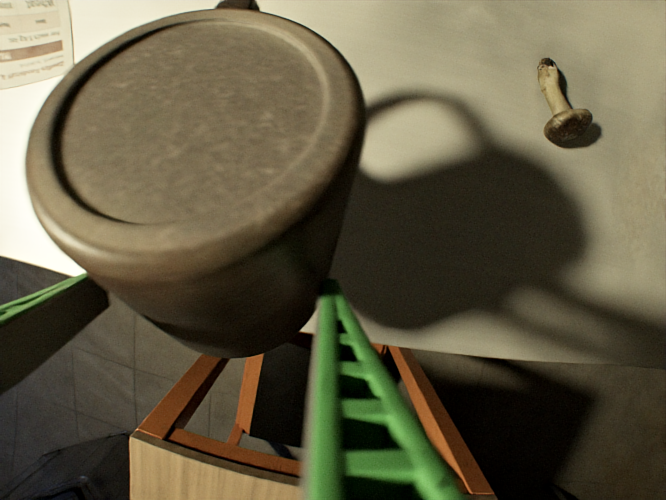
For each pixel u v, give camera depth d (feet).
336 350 0.197
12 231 0.705
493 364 3.774
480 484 1.068
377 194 0.717
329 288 0.299
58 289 0.252
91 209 0.184
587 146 0.714
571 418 3.887
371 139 0.707
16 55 0.664
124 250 0.173
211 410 3.763
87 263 0.173
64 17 0.658
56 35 0.662
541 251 0.734
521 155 0.714
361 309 0.736
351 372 0.176
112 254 0.171
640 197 0.724
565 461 3.956
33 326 0.210
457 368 3.766
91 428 3.781
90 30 0.666
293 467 1.037
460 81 0.698
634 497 4.048
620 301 0.750
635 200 0.725
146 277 0.176
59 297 0.243
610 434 3.939
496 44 0.691
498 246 0.731
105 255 0.171
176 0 0.667
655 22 0.688
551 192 0.723
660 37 0.691
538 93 0.702
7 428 3.768
